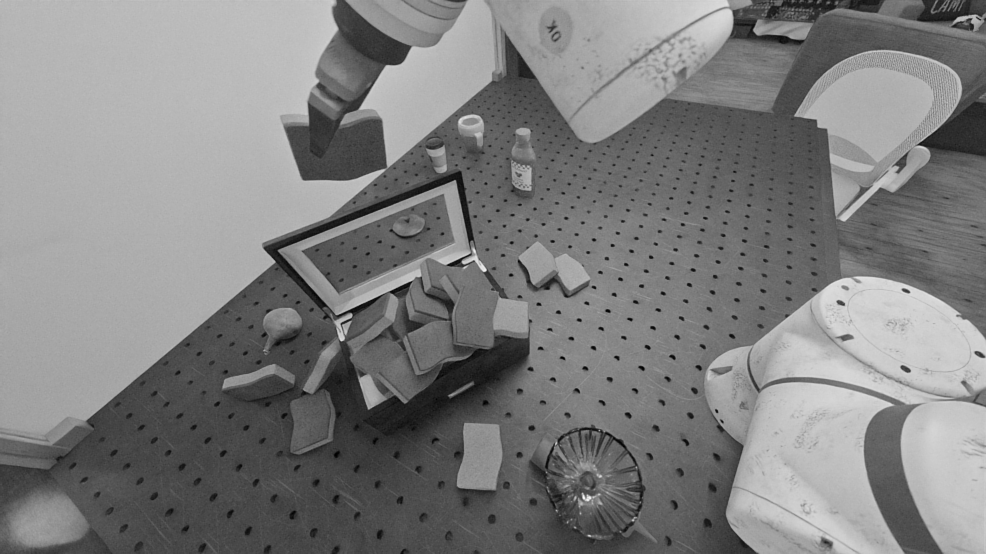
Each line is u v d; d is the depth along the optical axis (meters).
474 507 0.532
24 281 0.538
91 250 0.592
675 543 0.488
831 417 0.328
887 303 0.393
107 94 0.548
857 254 1.820
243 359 0.728
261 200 0.820
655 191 0.980
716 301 0.735
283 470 0.585
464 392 0.661
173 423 0.651
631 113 0.180
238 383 0.619
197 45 0.623
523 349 0.653
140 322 0.690
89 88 0.529
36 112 0.494
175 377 0.713
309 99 0.262
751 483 0.347
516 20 0.183
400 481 0.562
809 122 1.149
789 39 3.710
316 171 0.370
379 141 0.384
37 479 0.982
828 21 1.855
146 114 0.595
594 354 0.678
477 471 0.540
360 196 1.066
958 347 0.356
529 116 1.313
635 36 0.159
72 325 0.603
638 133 1.181
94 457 0.621
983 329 1.512
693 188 0.976
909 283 1.686
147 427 0.650
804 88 2.113
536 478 0.551
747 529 0.352
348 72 0.256
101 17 0.516
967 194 2.043
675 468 0.546
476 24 1.314
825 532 0.282
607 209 0.946
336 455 0.603
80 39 0.506
